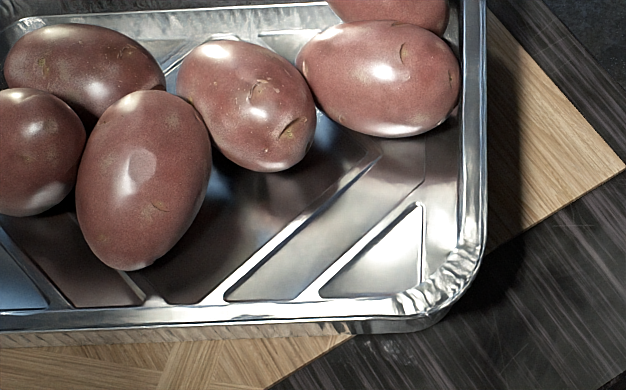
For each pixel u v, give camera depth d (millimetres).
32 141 557
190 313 531
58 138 561
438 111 607
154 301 592
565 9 1627
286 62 606
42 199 581
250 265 601
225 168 635
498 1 695
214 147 643
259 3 695
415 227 610
